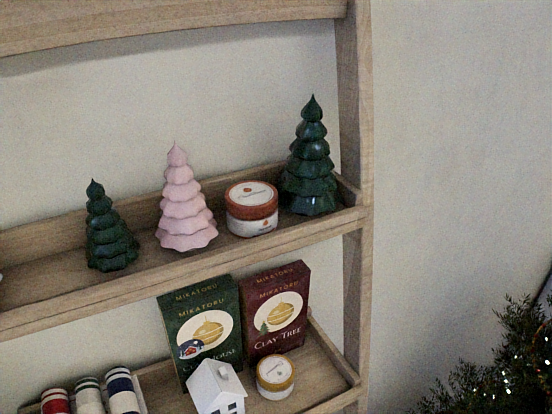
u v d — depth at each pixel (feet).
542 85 2.559
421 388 4.638
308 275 2.027
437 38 1.902
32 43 1.025
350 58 1.491
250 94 1.610
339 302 2.706
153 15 1.141
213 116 1.587
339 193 1.742
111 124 1.414
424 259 2.954
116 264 1.326
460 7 1.864
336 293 2.631
